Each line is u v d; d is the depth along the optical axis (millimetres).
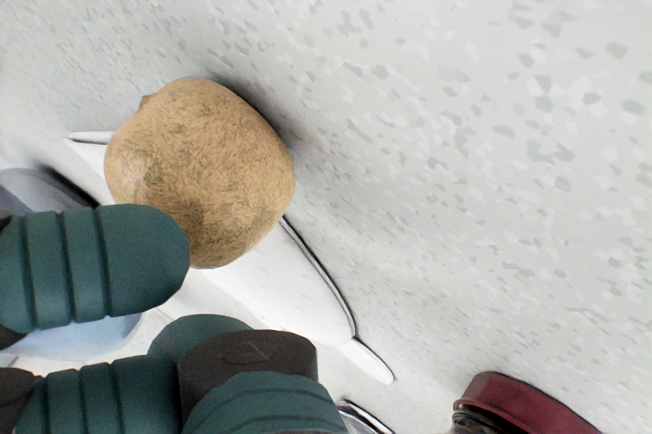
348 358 358
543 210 136
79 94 296
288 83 164
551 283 157
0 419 136
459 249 174
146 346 810
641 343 153
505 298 179
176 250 145
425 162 151
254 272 290
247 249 178
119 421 145
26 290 132
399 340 271
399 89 136
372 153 164
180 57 195
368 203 188
